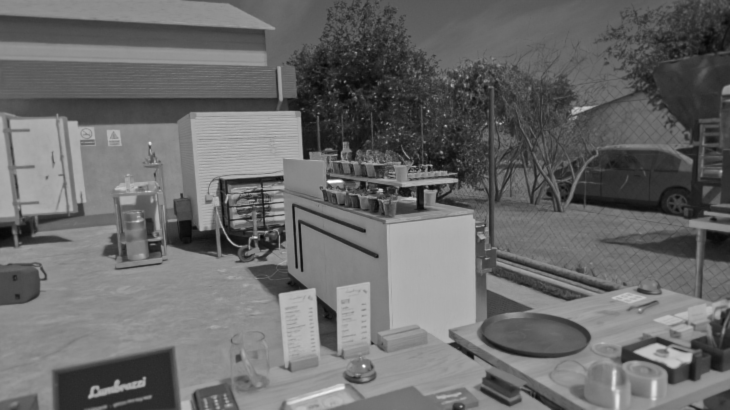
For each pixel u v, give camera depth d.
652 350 1.354
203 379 2.966
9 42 8.483
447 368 1.361
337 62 11.966
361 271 3.213
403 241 2.877
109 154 8.939
